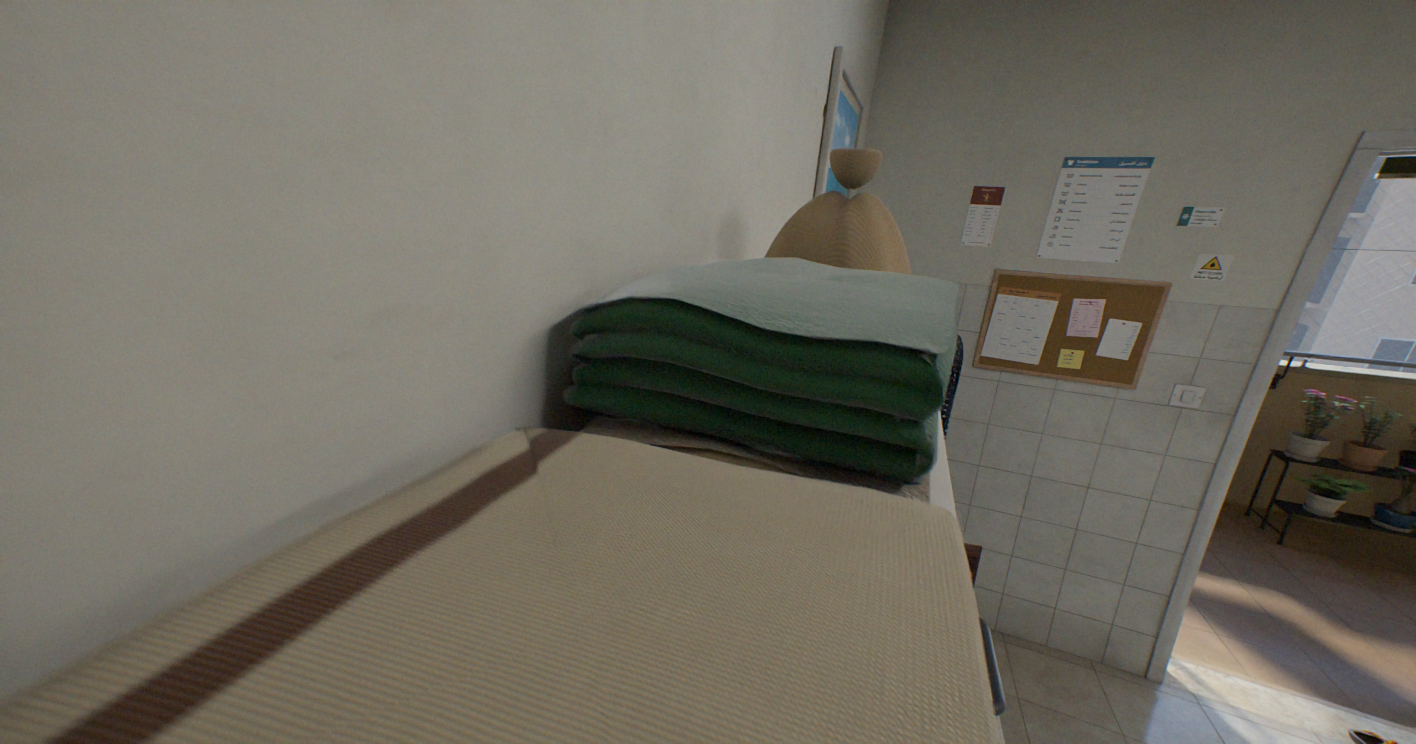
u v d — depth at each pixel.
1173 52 2.183
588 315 0.402
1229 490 4.389
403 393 0.306
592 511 0.251
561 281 0.429
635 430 0.412
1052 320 2.475
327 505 0.276
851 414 0.347
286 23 0.230
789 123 1.074
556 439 0.318
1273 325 2.276
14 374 0.181
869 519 0.261
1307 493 3.925
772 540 0.238
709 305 0.372
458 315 0.334
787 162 1.115
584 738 0.152
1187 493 2.503
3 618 0.190
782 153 1.061
